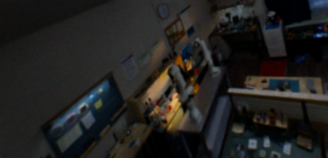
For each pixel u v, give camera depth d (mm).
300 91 1918
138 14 2899
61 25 1987
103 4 2431
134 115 2558
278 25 3622
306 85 1951
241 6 4509
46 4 863
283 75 3265
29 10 818
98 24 2332
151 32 3070
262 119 1676
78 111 1982
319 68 3056
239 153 1555
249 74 3735
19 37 1622
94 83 2179
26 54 1712
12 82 1606
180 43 3679
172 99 2720
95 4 1988
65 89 1926
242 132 1755
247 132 1750
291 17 3839
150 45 3007
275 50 3663
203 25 4567
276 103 1644
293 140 1501
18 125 1595
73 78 2003
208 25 4785
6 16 732
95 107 2133
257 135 1678
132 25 2769
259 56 4166
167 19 3463
